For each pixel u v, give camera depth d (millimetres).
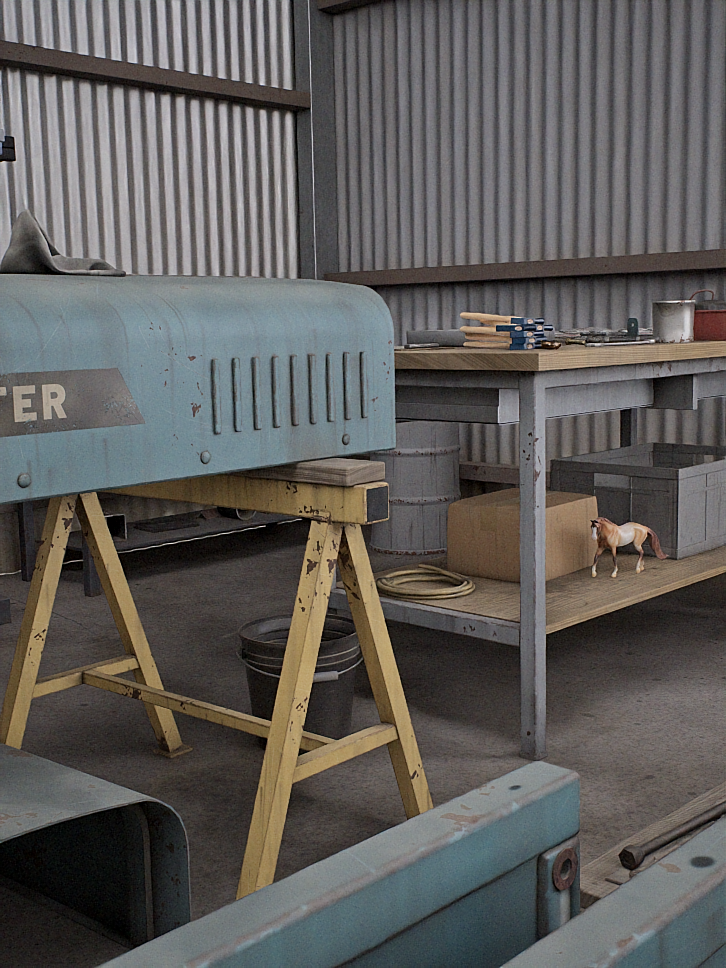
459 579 2900
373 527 4861
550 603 2720
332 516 1888
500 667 3207
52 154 4570
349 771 2493
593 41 4549
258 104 5240
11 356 1514
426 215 5174
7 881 2034
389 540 4778
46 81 4533
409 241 5273
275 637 2759
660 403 3020
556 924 629
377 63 5279
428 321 5229
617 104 4496
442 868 557
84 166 4679
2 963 1781
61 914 1918
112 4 4711
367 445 2018
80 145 4654
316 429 1926
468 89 4951
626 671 3149
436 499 4731
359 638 2016
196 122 5039
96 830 1864
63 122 4598
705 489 3243
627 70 4469
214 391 1757
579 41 4577
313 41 5337
